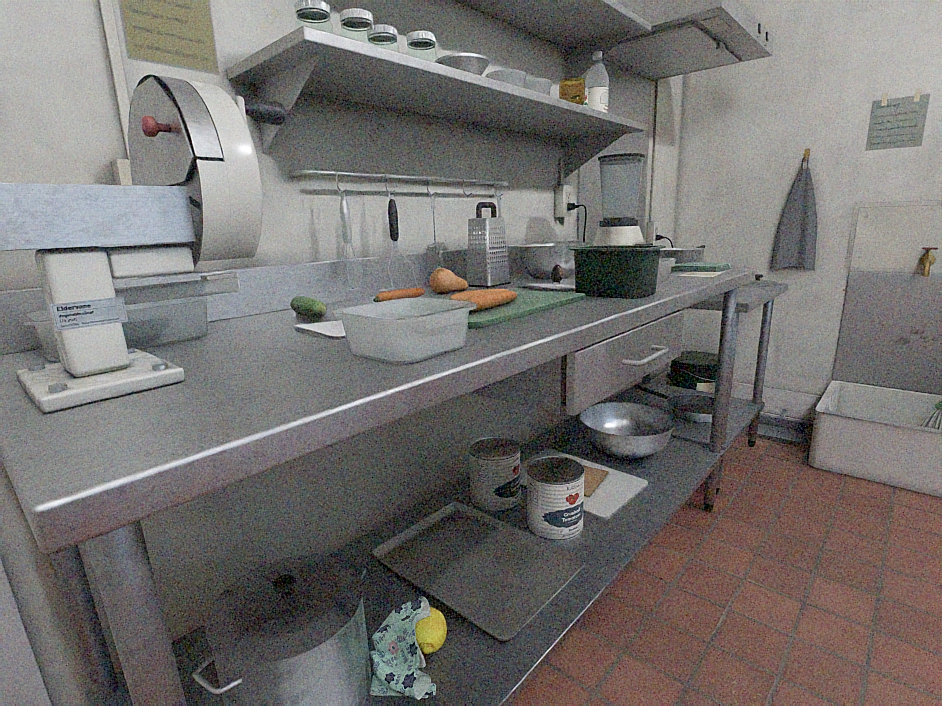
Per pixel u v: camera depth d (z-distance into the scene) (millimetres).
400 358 673
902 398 2307
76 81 835
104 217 554
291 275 1135
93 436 443
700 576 1536
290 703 776
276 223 1135
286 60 911
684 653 1263
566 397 873
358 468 1419
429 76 1047
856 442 2036
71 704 966
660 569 1575
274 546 1255
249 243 668
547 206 1912
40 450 417
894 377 2344
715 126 2626
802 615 1364
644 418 1940
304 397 528
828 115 2302
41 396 505
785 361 2650
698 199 2763
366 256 1332
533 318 922
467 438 1762
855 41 2179
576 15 1548
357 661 859
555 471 1354
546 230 1931
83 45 834
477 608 1111
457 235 1574
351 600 863
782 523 1782
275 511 1243
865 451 2022
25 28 777
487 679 935
